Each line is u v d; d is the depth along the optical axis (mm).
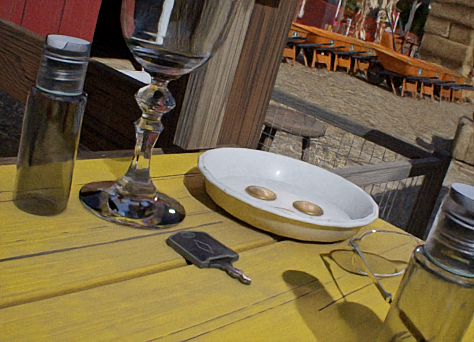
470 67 12010
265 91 651
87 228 325
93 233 322
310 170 486
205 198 421
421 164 1552
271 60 637
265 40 616
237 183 453
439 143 6069
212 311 279
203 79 491
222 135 626
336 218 437
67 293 265
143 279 290
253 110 649
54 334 225
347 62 10325
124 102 836
